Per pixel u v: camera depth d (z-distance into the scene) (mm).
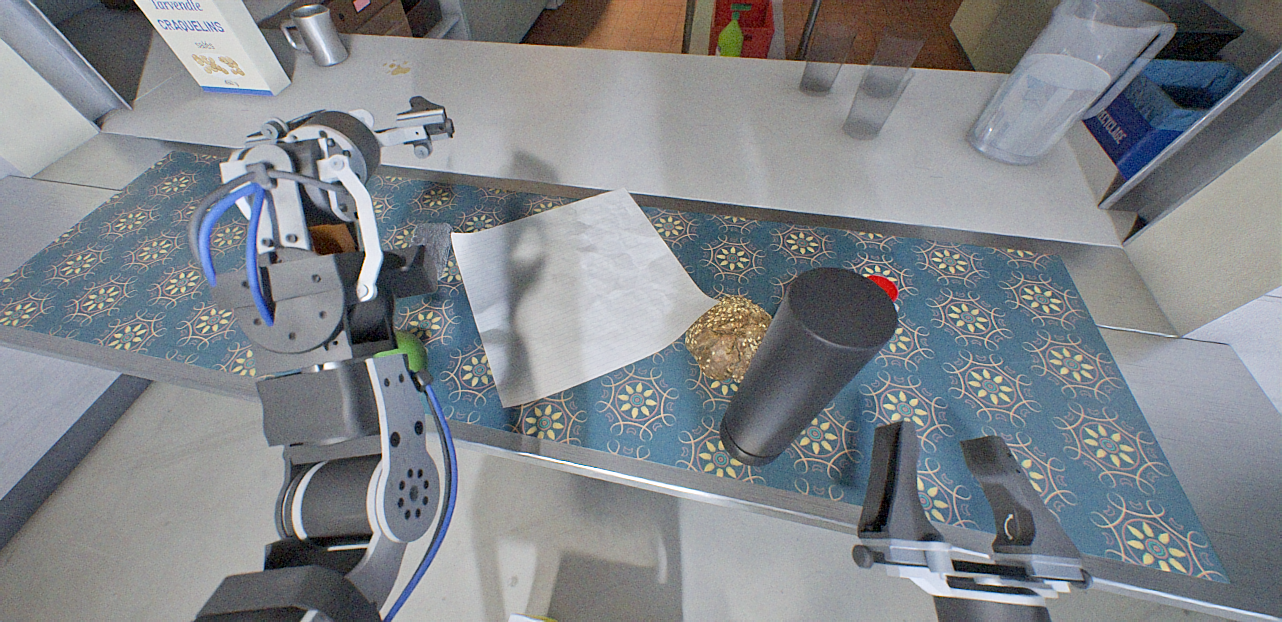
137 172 794
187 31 854
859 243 621
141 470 1415
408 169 767
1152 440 446
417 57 1022
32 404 1312
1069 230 621
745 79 904
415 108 393
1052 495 420
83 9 1282
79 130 854
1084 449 443
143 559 1261
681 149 770
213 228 695
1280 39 1514
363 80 966
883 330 261
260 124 875
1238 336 497
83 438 1441
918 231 632
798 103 843
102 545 1288
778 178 714
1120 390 479
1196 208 521
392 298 328
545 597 1169
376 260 271
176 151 828
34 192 771
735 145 771
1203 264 505
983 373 497
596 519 1277
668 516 1274
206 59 896
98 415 1470
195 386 542
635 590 1170
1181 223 534
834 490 430
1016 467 311
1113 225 624
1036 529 292
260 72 900
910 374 499
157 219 713
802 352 277
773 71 919
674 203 688
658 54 984
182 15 829
